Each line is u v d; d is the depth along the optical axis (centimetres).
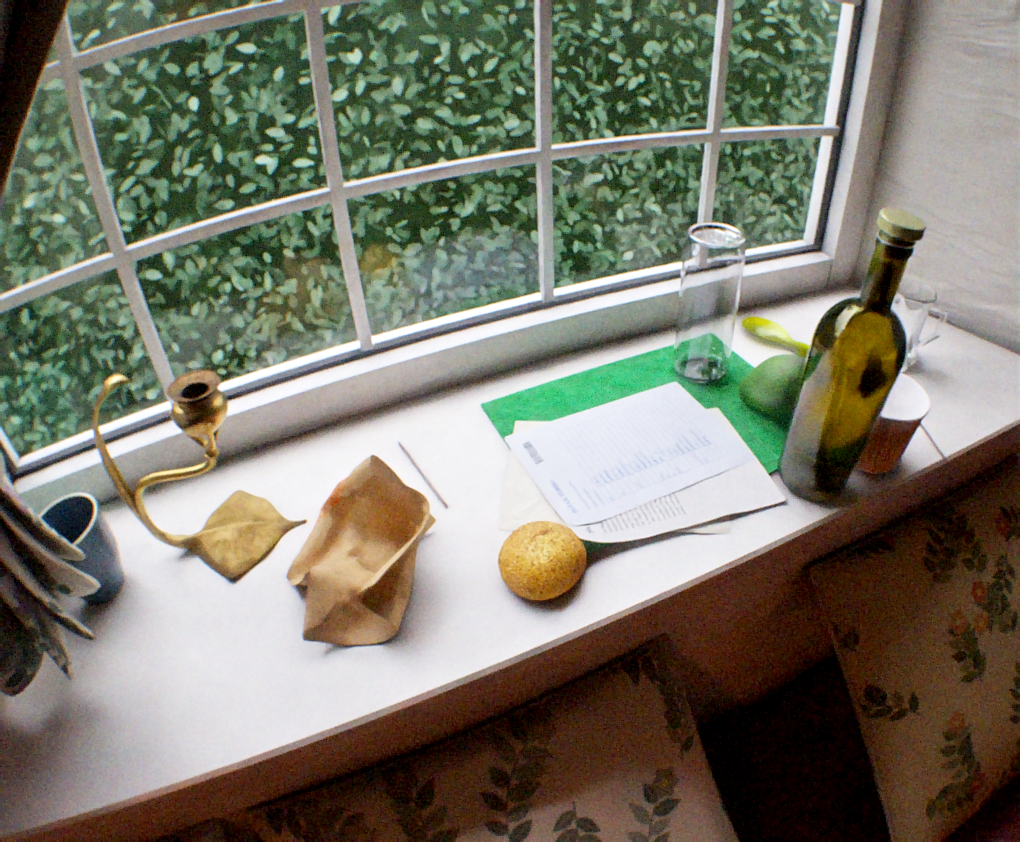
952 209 82.8
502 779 52.9
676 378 76.0
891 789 70.8
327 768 50.7
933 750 69.6
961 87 72.1
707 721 89.4
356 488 52.6
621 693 59.6
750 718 89.3
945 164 79.6
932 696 69.8
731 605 68.9
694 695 80.5
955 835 74.6
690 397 73.3
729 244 63.8
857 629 70.5
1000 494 81.7
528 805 52.3
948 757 69.9
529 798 52.6
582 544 55.2
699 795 59.5
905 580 71.9
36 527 35.5
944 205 83.1
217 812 46.5
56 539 35.1
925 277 91.0
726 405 72.7
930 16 68.7
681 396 73.4
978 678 71.7
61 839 37.8
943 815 70.1
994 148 74.3
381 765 54.7
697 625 67.7
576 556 53.5
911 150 81.2
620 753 56.7
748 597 70.0
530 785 53.2
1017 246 80.1
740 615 71.9
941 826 70.3
